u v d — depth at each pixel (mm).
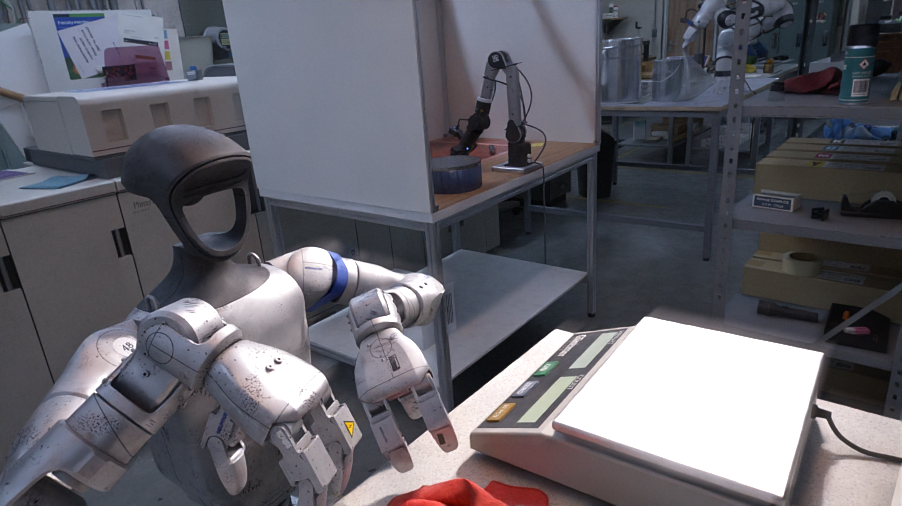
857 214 1695
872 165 1829
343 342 2521
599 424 654
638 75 3787
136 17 2949
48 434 471
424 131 1815
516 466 737
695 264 3654
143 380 496
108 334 622
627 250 3957
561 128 2908
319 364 2825
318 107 2054
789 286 1967
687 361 762
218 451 512
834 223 1664
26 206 1918
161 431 710
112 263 2162
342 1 1843
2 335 1936
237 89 2478
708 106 3409
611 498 648
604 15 9084
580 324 3023
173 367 483
